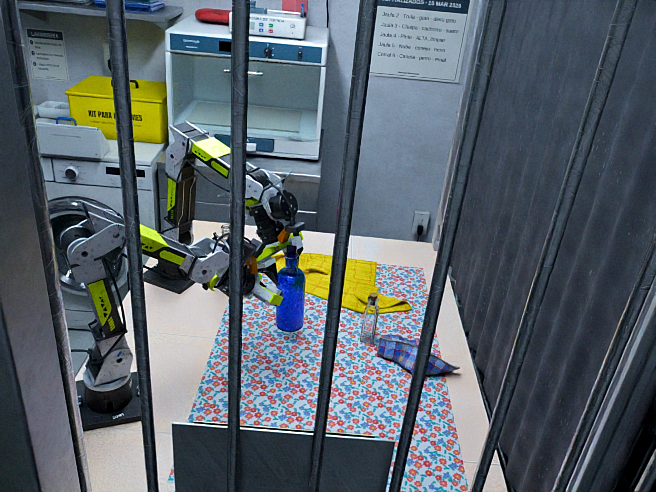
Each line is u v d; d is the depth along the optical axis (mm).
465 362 1507
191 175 1567
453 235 300
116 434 1205
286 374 1408
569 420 955
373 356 1495
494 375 1360
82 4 2325
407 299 1741
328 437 394
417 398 353
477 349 1506
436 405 1359
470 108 270
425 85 2680
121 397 1234
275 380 1386
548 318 1087
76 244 1045
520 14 1424
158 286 1687
